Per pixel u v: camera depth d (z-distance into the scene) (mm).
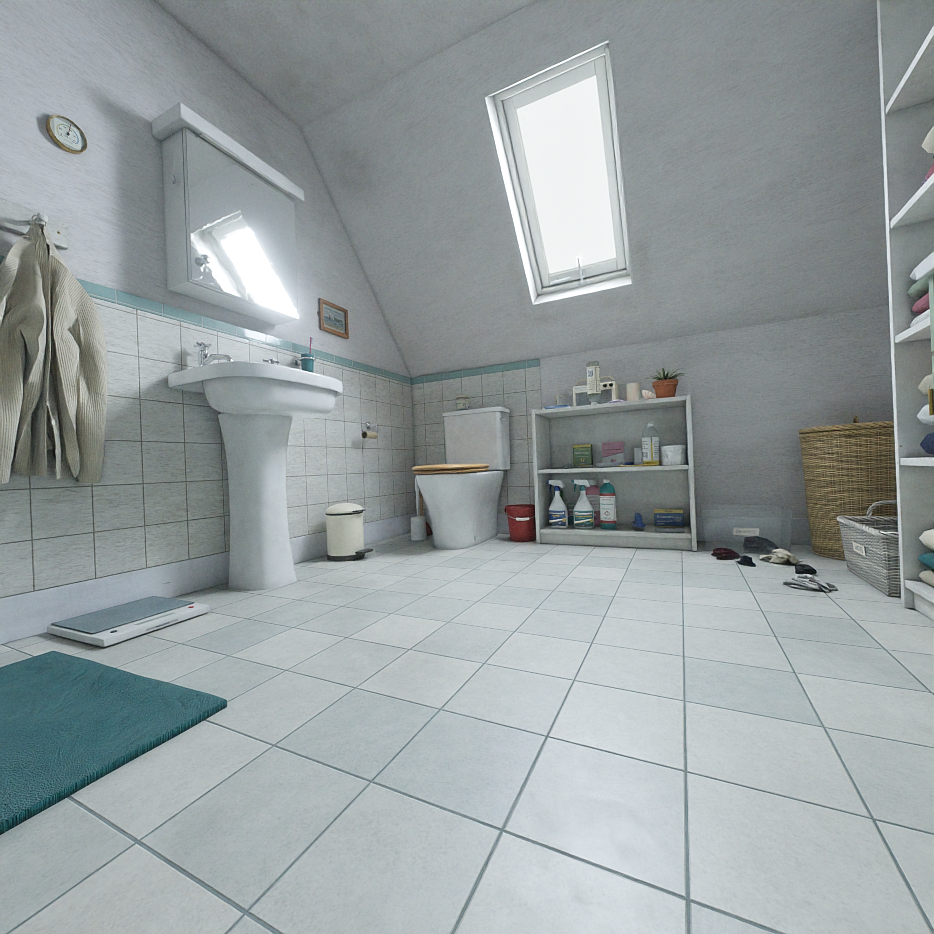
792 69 1591
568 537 2336
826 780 586
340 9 1692
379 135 2170
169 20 1684
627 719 742
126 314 1508
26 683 947
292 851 509
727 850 488
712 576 1609
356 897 451
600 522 2337
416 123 2085
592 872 468
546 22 1718
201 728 765
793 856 477
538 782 603
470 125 2020
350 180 2358
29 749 711
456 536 2327
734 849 489
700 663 933
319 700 843
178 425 1651
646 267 2170
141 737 722
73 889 472
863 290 1950
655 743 676
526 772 624
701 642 1039
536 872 471
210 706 811
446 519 2316
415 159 2188
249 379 1491
